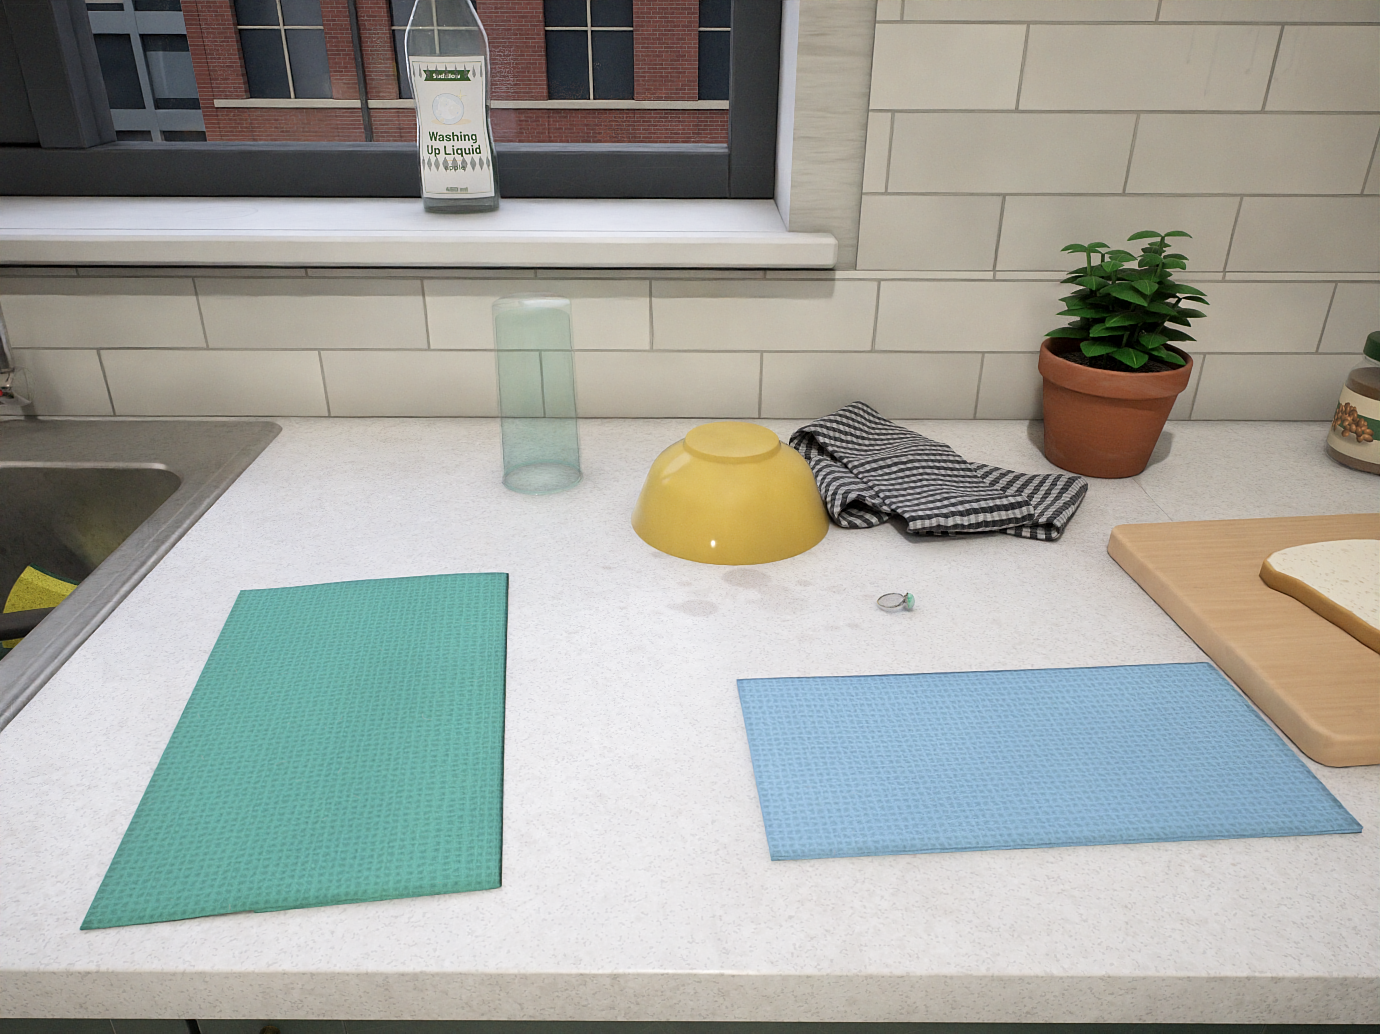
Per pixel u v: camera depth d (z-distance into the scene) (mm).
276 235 869
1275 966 419
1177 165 859
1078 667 604
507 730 552
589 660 611
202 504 788
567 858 470
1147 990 419
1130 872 464
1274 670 569
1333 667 572
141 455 875
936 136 849
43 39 970
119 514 878
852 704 569
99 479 865
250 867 460
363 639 624
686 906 445
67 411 960
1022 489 806
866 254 893
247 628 637
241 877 455
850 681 590
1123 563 707
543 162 1019
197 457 872
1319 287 905
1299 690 553
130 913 439
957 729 550
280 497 808
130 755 533
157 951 423
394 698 572
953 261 895
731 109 998
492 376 944
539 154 1015
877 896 451
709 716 563
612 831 485
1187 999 422
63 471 863
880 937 431
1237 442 916
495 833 481
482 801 500
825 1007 424
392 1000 423
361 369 941
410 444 905
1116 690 581
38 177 1026
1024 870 465
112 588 675
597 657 613
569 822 491
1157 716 559
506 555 725
